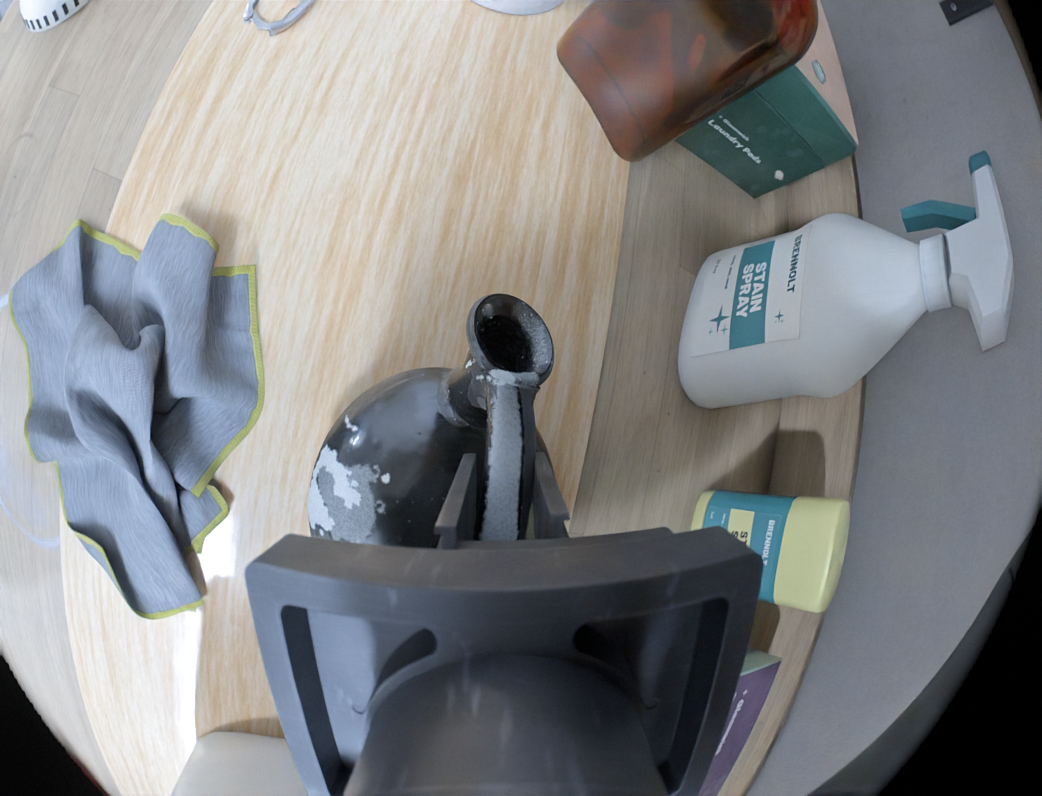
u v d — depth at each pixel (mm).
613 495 273
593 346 280
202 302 178
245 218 214
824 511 197
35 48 152
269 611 71
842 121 247
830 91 246
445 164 260
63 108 168
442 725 51
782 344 222
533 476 159
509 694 57
